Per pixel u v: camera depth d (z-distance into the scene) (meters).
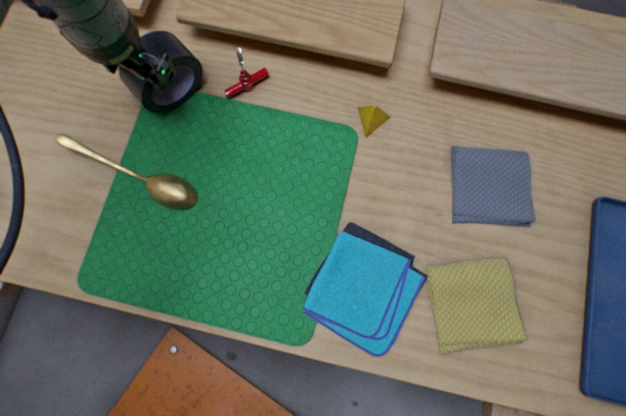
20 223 0.266
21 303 1.359
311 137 0.718
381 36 0.694
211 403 1.283
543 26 0.705
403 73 0.755
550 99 0.675
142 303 0.645
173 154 0.706
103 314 1.354
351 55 0.689
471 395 0.623
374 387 1.313
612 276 0.667
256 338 0.638
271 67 0.754
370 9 0.707
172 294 0.649
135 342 1.335
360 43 0.690
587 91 0.675
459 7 0.711
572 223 0.691
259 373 1.318
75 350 1.326
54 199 0.687
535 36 0.699
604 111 0.672
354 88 0.746
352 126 0.728
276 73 0.751
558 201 0.700
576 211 0.696
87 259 0.660
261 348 1.337
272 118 0.725
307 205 0.688
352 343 0.637
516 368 0.633
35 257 0.663
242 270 0.660
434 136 0.726
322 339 0.640
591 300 0.642
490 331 0.641
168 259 0.662
